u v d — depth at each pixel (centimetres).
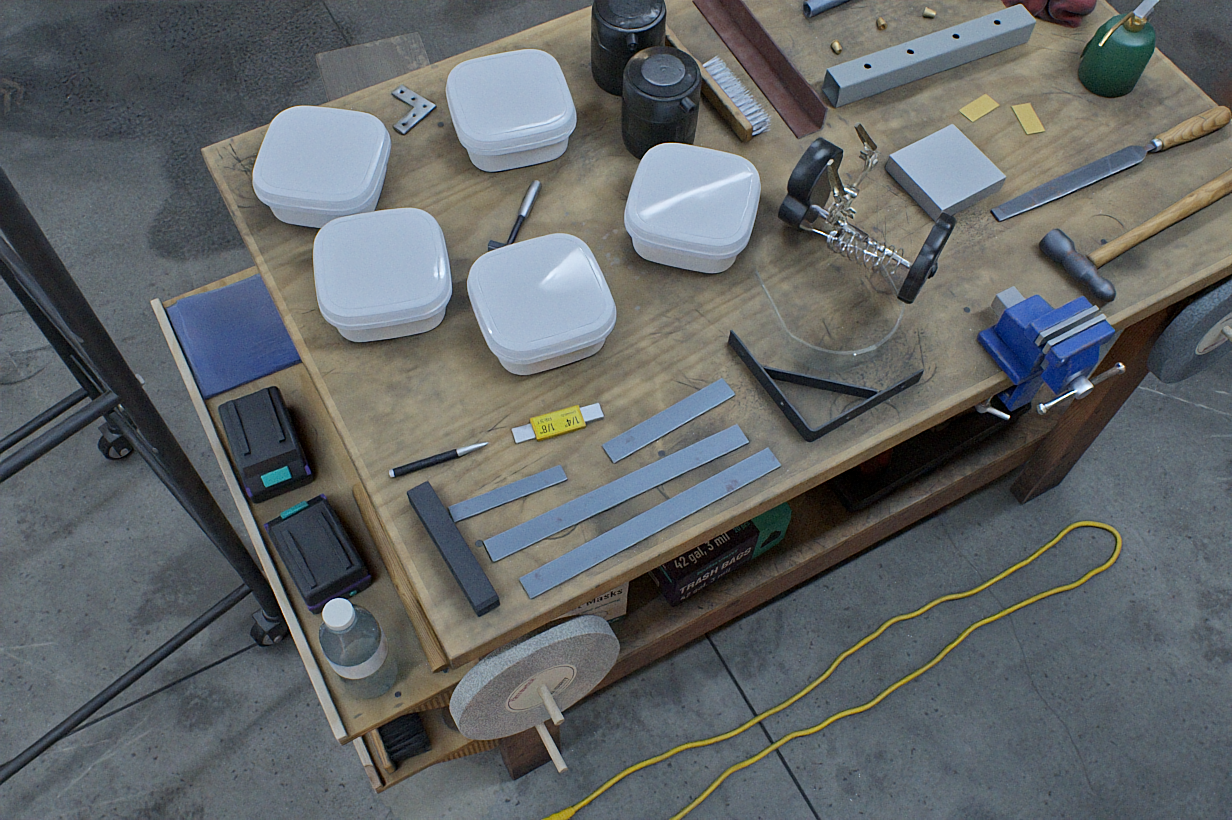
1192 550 207.3
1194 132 146.9
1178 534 208.8
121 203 243.4
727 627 199.1
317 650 134.6
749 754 188.4
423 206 141.9
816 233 140.6
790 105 150.6
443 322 133.5
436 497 119.6
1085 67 151.9
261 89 260.1
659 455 125.2
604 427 126.9
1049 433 194.2
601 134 148.1
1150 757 189.0
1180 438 218.7
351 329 127.1
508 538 119.9
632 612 177.2
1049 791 186.1
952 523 209.3
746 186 135.2
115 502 209.3
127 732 188.9
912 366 131.3
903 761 188.2
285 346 154.3
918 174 142.1
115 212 242.2
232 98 258.7
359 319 126.0
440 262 129.2
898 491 188.0
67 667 194.1
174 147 251.3
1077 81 153.8
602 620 130.3
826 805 184.6
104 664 194.5
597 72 150.1
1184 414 221.2
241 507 142.1
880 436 126.8
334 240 130.5
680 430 126.8
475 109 140.6
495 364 130.7
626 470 124.3
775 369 128.3
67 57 264.3
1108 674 195.8
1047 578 204.3
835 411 128.3
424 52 196.9
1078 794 185.9
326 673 133.2
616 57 145.5
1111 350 171.4
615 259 138.3
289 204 134.7
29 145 251.1
